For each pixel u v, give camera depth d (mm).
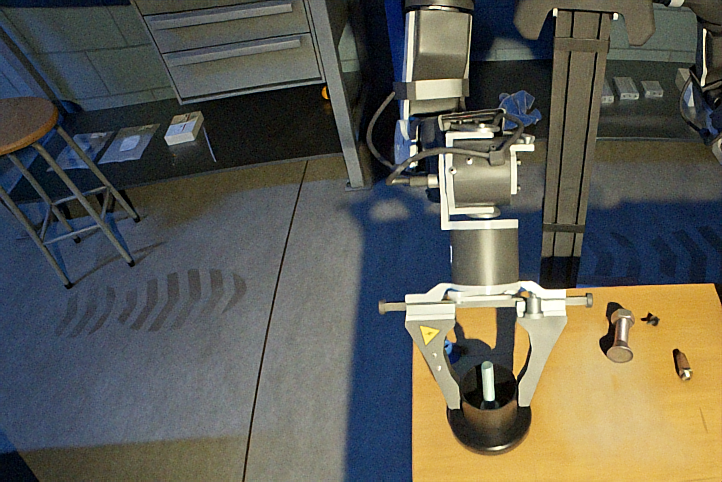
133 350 1632
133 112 2087
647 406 561
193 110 2075
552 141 692
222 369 1604
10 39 1836
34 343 1638
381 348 1658
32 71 1918
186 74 1514
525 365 501
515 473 520
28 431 1466
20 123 1381
